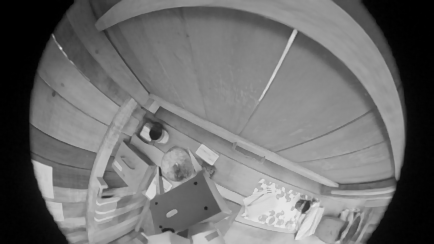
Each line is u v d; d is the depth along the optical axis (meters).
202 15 0.108
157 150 0.593
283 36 0.091
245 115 0.304
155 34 0.165
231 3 0.066
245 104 0.259
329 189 0.416
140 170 0.467
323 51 0.074
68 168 0.184
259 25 0.094
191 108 0.467
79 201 0.212
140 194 0.947
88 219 0.214
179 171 0.269
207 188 0.163
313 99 0.139
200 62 0.201
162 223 0.130
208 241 0.099
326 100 0.123
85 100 0.260
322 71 0.094
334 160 0.230
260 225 0.442
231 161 0.574
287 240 0.377
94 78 0.268
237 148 0.596
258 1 0.054
